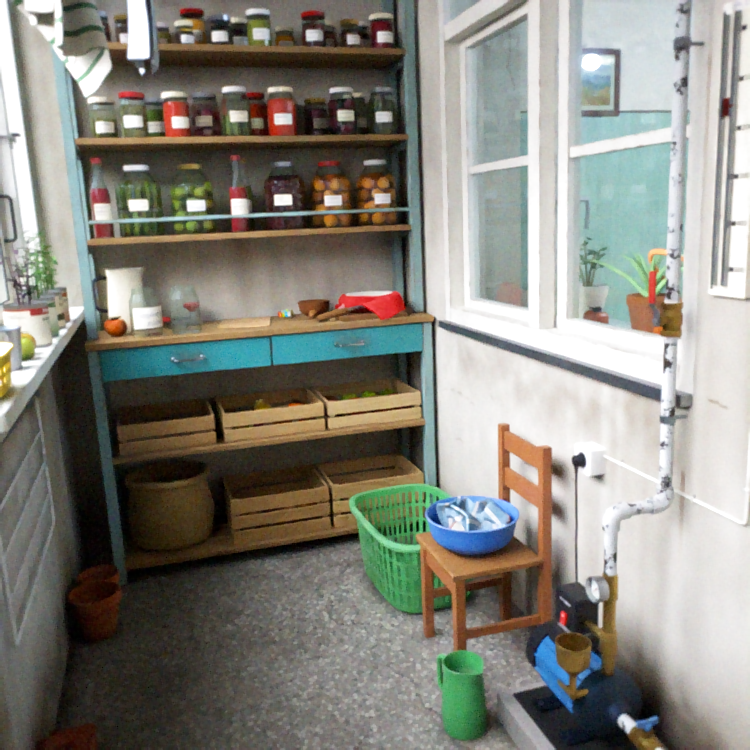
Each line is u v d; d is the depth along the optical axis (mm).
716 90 1334
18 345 1491
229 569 2695
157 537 2665
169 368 2518
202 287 2837
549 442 2047
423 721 1837
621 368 1695
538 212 1979
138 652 2192
